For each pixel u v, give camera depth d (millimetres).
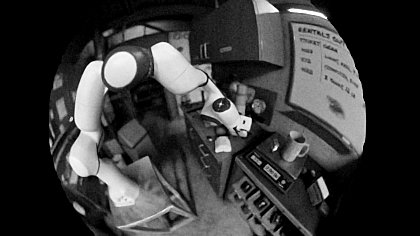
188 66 248
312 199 145
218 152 565
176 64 216
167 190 1081
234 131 491
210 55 630
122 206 234
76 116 88
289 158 332
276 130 623
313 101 309
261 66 575
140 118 3048
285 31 274
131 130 1046
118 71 107
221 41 468
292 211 166
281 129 579
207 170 976
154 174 447
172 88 264
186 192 1075
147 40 1466
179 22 2823
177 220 722
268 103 630
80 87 77
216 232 593
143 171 455
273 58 348
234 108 367
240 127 429
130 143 958
